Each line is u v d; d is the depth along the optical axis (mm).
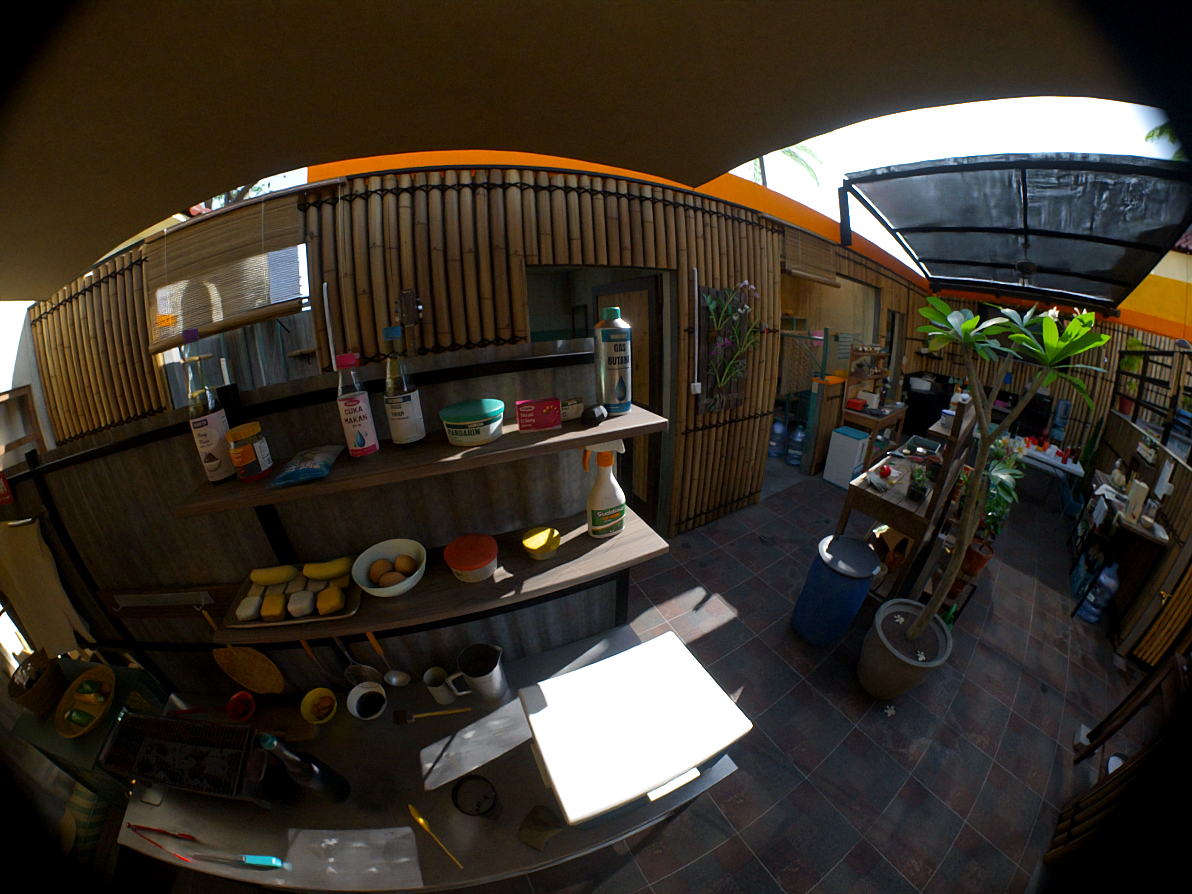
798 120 746
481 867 309
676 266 1961
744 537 2533
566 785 374
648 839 697
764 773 865
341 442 560
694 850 620
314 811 330
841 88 496
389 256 1359
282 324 3044
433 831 371
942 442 3729
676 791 467
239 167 616
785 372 3609
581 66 590
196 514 320
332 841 279
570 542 684
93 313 631
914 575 1662
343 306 1349
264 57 251
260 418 479
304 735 488
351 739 546
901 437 4121
